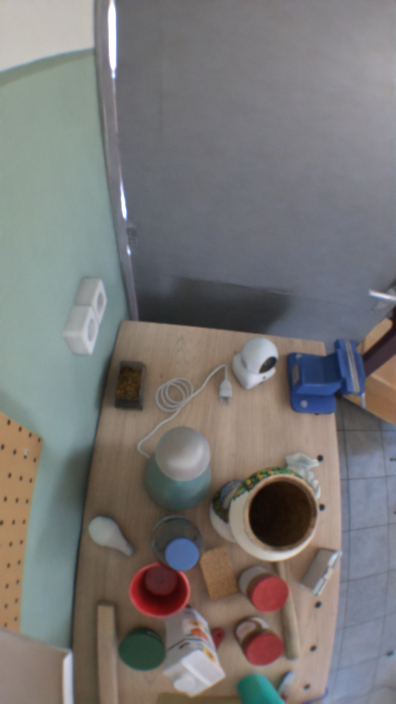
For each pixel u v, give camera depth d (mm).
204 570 476
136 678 356
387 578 1119
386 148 388
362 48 234
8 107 165
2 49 115
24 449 273
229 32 264
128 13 234
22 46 133
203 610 454
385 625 963
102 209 496
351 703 688
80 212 400
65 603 396
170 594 458
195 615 411
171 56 311
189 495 452
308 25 226
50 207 305
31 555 303
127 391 661
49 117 235
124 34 270
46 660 128
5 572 205
